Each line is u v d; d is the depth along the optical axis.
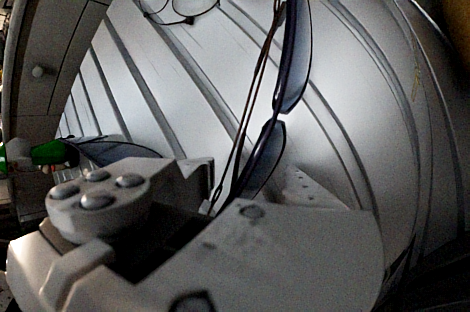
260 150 0.054
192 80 0.141
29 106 0.602
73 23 0.433
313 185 0.051
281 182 0.102
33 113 0.642
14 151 0.229
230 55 0.118
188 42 0.140
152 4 0.163
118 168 0.052
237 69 0.116
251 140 0.114
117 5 0.203
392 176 0.052
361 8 0.051
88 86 0.264
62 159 0.283
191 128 0.146
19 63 0.444
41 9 0.353
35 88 0.553
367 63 0.059
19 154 0.230
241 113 0.117
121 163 0.057
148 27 0.169
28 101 0.581
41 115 0.676
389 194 0.052
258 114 0.109
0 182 1.393
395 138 0.050
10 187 0.991
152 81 0.171
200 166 0.088
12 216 2.057
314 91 0.093
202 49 0.132
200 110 0.139
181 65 0.147
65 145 0.301
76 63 0.557
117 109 0.224
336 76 0.075
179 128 0.154
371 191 0.063
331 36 0.072
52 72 0.537
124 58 0.200
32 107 0.614
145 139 0.184
